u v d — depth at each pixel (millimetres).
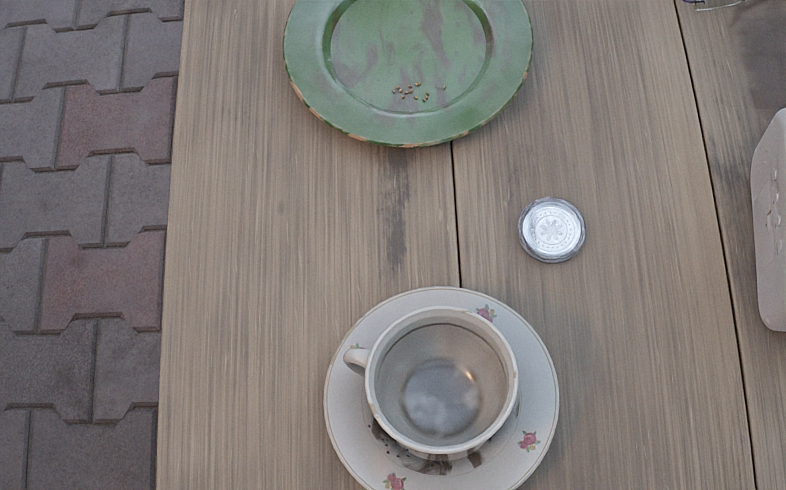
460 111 660
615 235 635
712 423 581
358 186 661
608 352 605
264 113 688
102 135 1564
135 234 1490
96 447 1360
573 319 615
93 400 1394
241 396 609
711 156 654
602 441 583
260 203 661
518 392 582
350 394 586
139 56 1621
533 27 703
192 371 617
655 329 608
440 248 640
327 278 636
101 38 1642
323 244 646
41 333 1438
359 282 634
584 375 600
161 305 1447
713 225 633
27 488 1346
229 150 678
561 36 699
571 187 651
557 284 625
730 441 576
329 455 590
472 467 566
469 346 582
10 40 1658
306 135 679
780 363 593
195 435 600
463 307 603
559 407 593
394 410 577
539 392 579
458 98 669
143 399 1384
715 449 575
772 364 593
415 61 689
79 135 1567
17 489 1339
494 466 564
